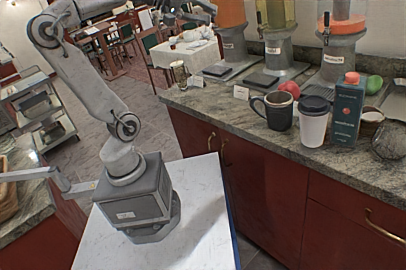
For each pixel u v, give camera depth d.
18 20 5.576
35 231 0.776
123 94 3.924
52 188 1.066
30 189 0.856
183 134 1.313
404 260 0.595
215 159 1.010
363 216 0.634
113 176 0.683
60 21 0.470
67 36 5.526
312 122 0.640
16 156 1.105
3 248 0.722
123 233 0.809
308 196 0.782
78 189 0.711
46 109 2.713
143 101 3.498
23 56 5.887
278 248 1.143
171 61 2.539
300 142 0.727
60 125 3.165
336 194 0.677
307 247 0.938
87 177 2.357
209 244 0.708
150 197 0.663
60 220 0.826
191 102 1.104
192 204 0.848
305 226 0.878
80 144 2.934
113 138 0.668
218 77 1.231
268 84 1.043
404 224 0.544
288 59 1.069
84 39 5.363
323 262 0.901
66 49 0.496
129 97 3.754
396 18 0.816
